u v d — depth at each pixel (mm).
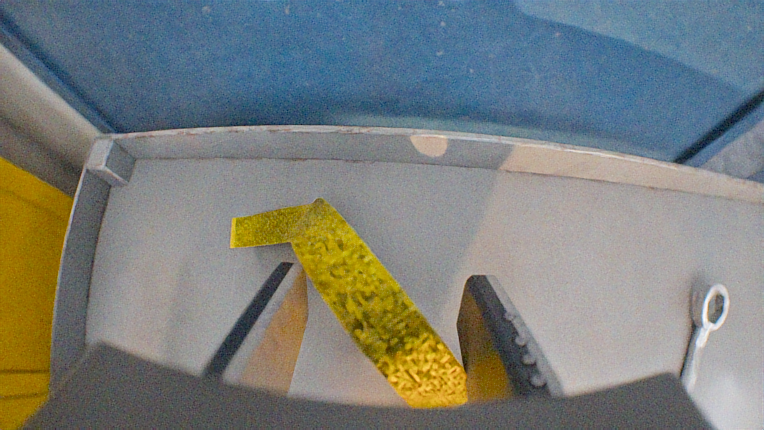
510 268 163
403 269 166
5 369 266
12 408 256
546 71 283
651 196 172
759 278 145
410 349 77
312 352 154
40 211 384
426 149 167
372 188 180
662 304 150
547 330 152
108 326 157
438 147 164
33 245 366
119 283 166
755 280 145
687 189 167
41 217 387
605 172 166
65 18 195
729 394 121
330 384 148
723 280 149
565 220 170
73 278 149
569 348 148
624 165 155
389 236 171
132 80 313
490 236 169
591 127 354
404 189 179
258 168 186
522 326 70
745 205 166
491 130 396
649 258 160
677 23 176
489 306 79
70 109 464
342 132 158
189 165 189
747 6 126
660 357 139
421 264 166
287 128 159
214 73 318
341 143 167
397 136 157
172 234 175
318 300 162
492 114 364
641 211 170
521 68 286
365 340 76
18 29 184
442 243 169
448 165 181
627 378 138
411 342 77
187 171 188
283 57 299
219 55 291
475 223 172
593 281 158
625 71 253
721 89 220
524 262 164
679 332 143
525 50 263
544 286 159
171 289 165
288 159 187
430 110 371
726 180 143
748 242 156
